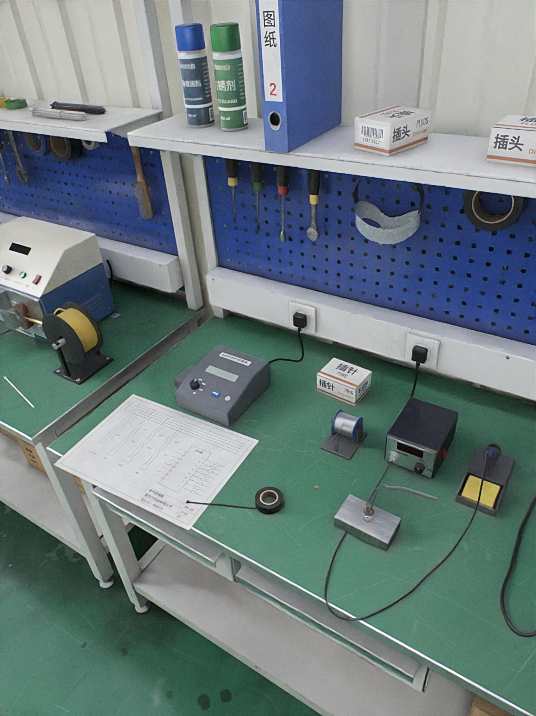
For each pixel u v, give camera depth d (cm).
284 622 161.4
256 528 115.2
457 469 124.3
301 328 152.8
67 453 136.9
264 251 158.4
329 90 115.9
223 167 150.1
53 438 153.2
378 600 100.6
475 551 107.3
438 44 109.7
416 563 106.1
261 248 158.4
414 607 99.1
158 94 147.6
